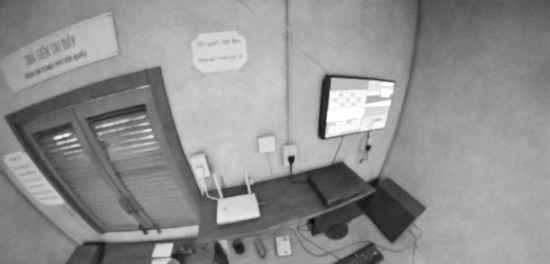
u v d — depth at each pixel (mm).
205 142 607
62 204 459
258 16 443
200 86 502
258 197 685
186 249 772
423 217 764
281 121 668
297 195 688
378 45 618
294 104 648
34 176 335
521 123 247
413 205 730
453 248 525
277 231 1041
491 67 326
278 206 632
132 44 352
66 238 528
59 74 271
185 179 644
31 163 311
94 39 286
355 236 931
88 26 258
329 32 534
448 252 550
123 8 286
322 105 691
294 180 788
